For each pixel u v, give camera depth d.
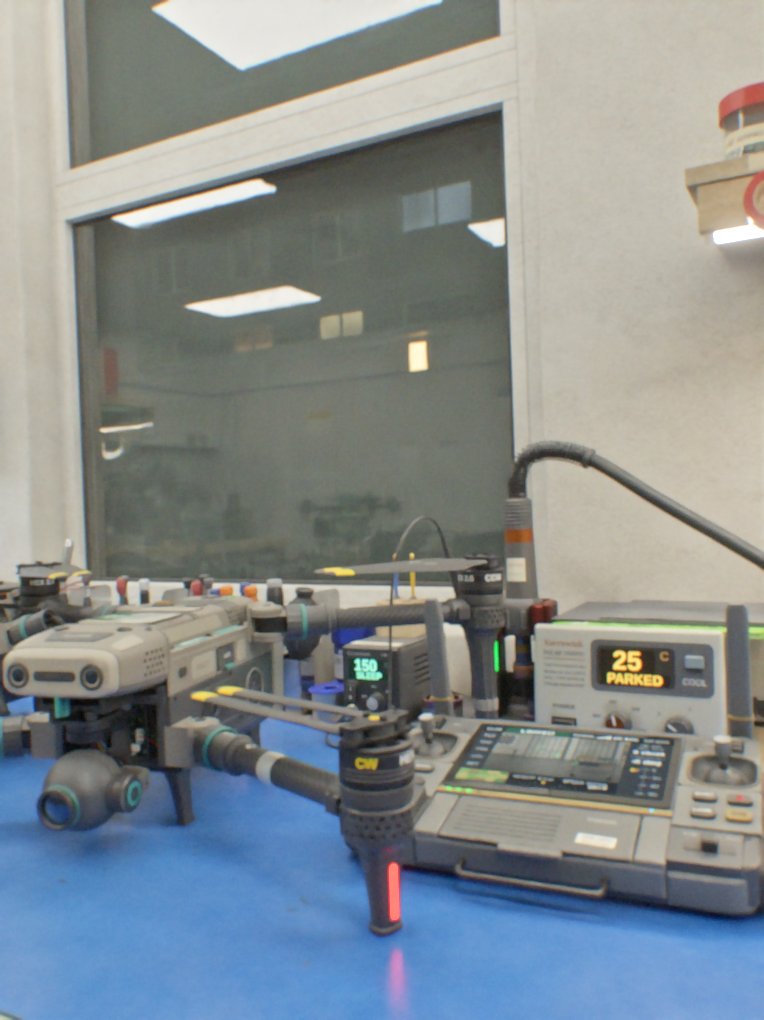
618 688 0.872
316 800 0.588
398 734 0.565
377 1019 0.456
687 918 0.552
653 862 0.553
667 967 0.496
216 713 0.792
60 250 1.656
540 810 0.627
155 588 1.563
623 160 1.068
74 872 0.657
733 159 0.778
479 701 0.909
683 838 0.573
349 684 1.050
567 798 0.637
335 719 1.088
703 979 0.482
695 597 1.042
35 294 1.632
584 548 1.106
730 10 1.005
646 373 1.062
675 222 1.041
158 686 0.720
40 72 1.654
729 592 1.024
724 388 1.020
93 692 0.656
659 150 1.048
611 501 1.088
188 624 0.782
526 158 1.206
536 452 1.018
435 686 0.804
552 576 1.128
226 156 1.458
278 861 0.664
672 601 1.041
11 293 1.614
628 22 1.061
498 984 0.485
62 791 0.659
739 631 0.683
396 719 0.552
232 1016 0.463
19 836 0.735
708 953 0.509
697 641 0.839
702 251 1.027
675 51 1.035
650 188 1.054
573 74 1.095
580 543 1.108
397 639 1.085
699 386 1.033
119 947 0.541
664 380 1.052
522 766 0.688
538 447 1.022
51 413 1.657
